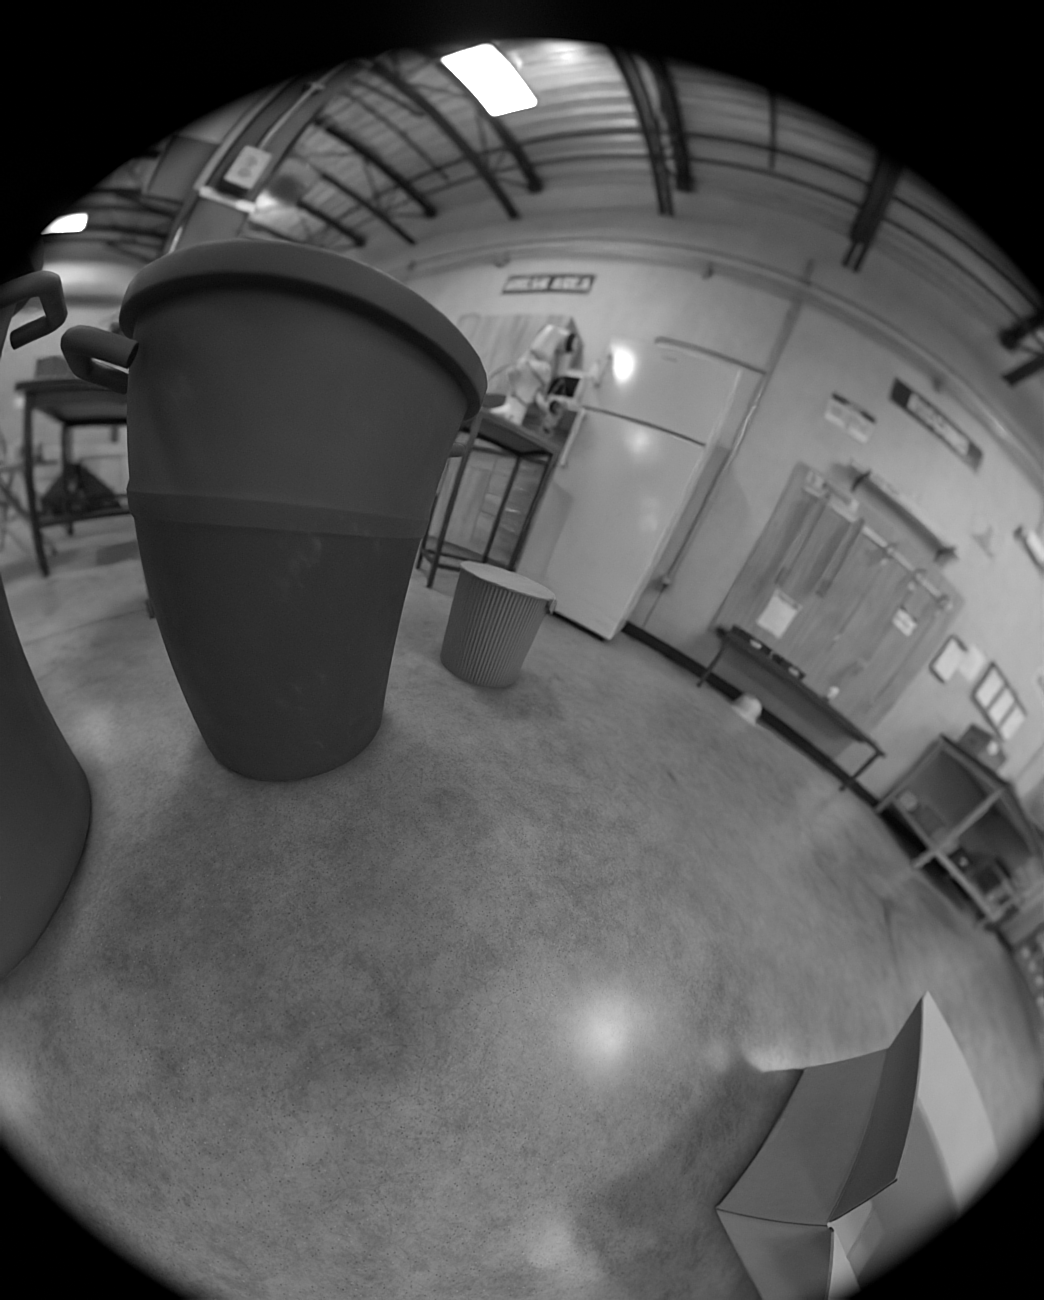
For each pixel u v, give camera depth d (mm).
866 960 370
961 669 894
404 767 478
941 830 885
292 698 283
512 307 1330
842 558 1190
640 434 1063
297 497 165
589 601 1552
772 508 1352
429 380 165
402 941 272
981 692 794
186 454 103
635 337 1177
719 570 1699
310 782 382
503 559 1838
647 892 434
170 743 304
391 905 300
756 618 1683
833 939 418
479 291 1310
